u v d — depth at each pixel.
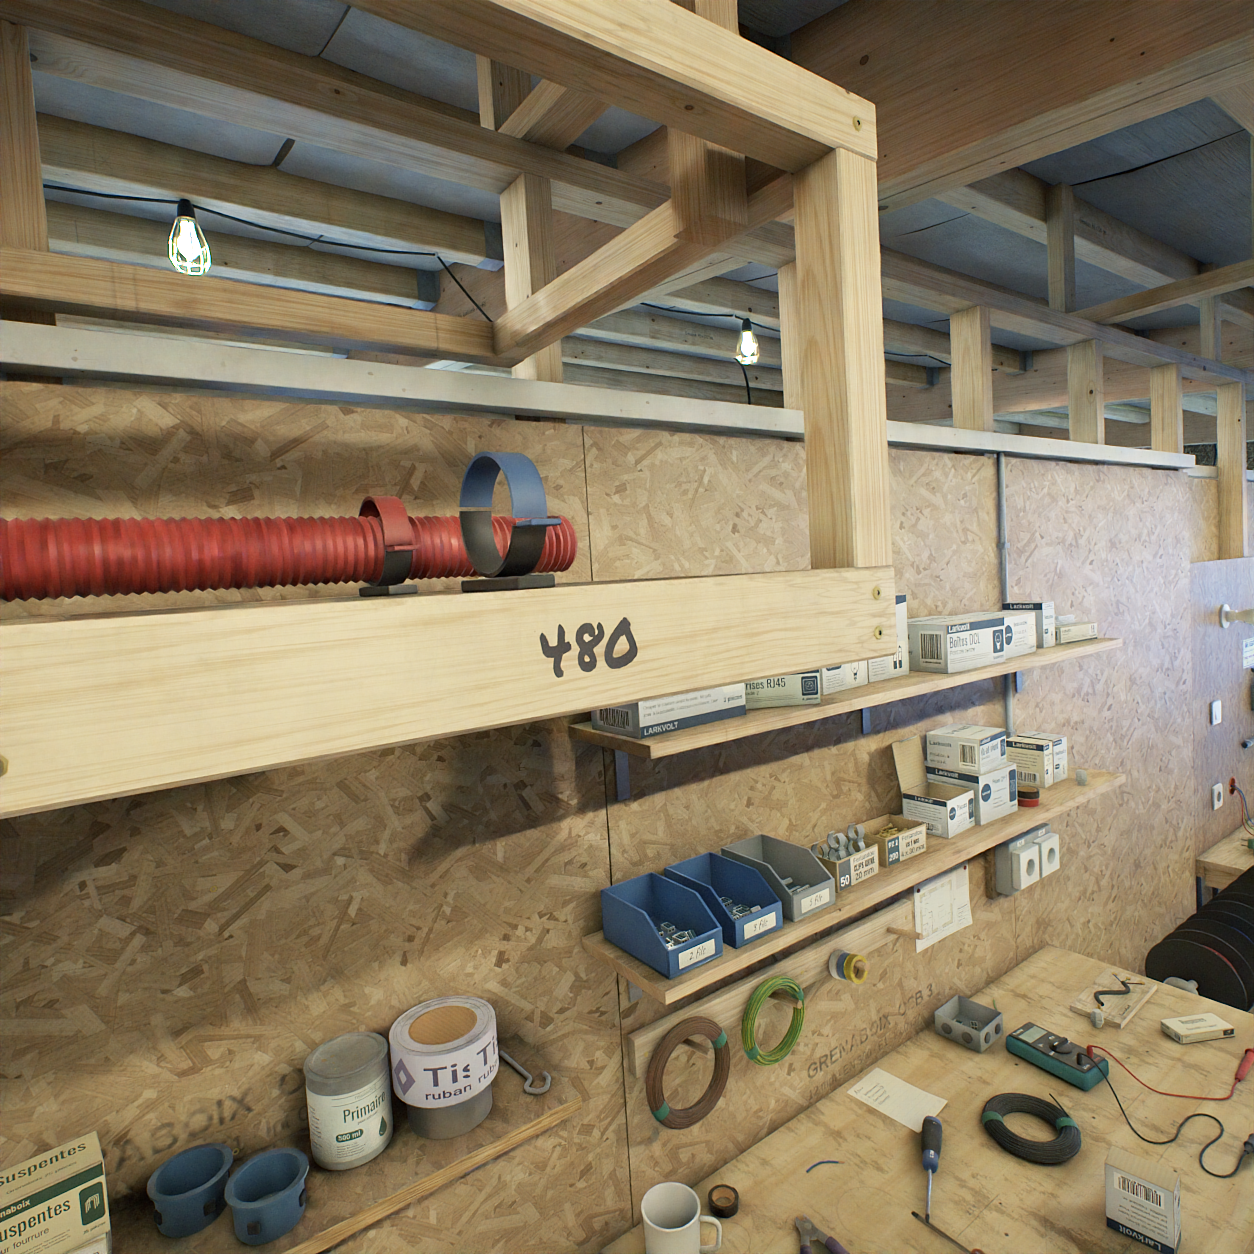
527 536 0.489
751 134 0.519
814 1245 1.132
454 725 0.375
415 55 1.534
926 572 1.639
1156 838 2.378
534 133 1.063
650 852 1.207
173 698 0.305
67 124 1.832
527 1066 0.995
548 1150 1.103
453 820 1.012
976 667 1.428
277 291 0.837
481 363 1.018
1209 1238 1.105
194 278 0.790
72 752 0.286
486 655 0.385
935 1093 1.437
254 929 0.872
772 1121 1.377
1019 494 1.865
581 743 1.129
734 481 1.305
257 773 0.872
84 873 0.778
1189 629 2.519
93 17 0.785
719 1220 1.186
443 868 1.005
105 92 1.682
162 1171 0.792
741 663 0.490
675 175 0.614
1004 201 2.066
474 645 0.381
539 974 1.091
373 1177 0.823
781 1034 1.388
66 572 0.556
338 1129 0.829
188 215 1.997
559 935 1.110
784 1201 1.214
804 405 0.584
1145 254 2.607
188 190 1.981
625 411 1.133
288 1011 0.894
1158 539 2.363
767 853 1.301
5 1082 0.743
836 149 0.542
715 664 0.476
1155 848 2.374
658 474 1.208
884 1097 1.434
